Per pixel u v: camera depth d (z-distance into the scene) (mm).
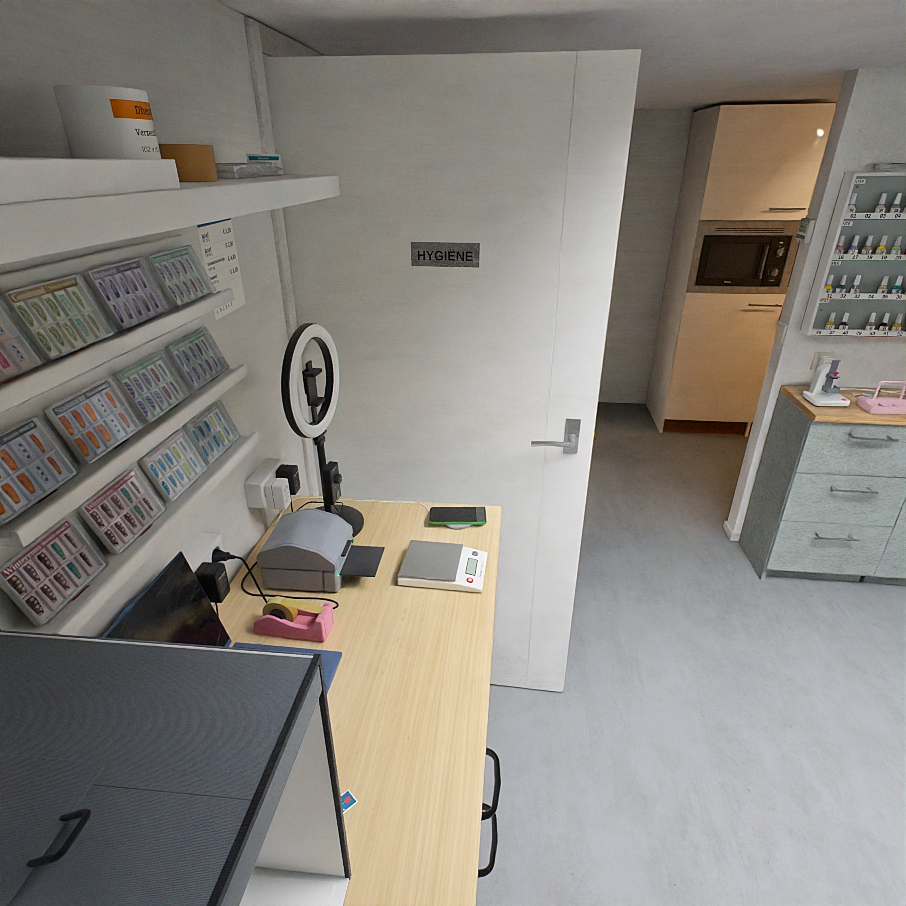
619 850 1695
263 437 1496
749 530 2918
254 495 1407
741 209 3525
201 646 613
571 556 1898
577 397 1649
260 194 875
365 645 1154
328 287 1604
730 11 1269
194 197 701
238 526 1382
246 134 1332
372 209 1496
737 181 3461
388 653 1136
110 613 950
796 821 1773
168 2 1030
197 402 1011
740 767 1925
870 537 2583
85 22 842
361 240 1535
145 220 612
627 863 1665
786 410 2589
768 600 2646
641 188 4059
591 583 2747
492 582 1325
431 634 1181
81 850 435
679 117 3850
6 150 723
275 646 1135
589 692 2189
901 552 2601
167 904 404
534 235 1471
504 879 1627
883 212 2272
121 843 439
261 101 1368
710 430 4228
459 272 1537
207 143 1171
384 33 1480
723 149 3395
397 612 1238
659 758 1952
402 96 1374
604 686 2214
